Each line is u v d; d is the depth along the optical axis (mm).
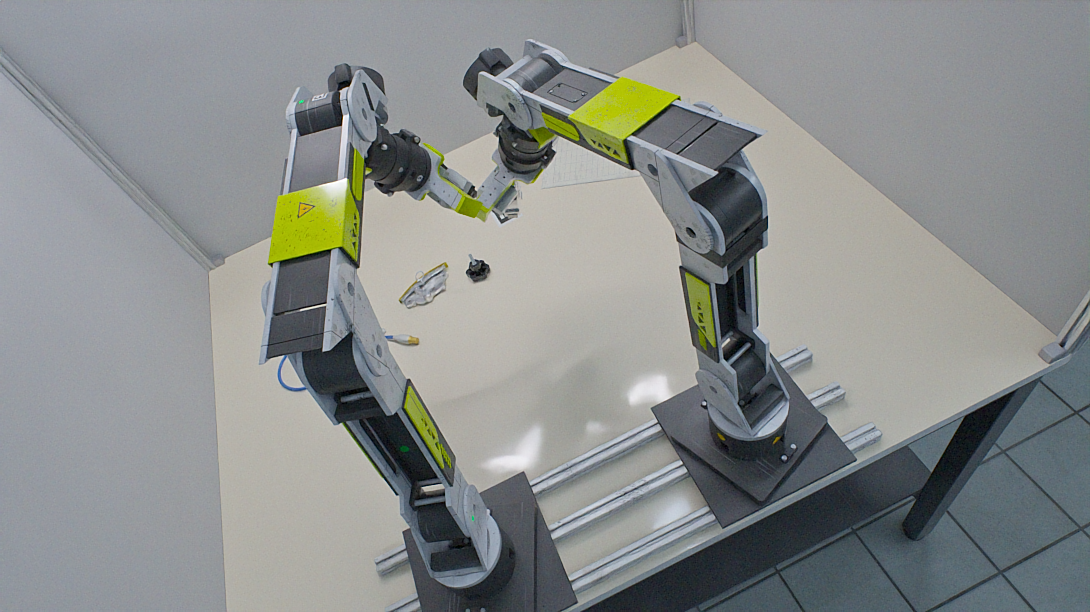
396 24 1176
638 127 540
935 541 1420
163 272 1183
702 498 831
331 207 556
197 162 1217
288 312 541
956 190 888
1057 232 766
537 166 790
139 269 1107
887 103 938
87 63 1039
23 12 963
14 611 605
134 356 976
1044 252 797
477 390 1017
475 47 1262
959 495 1461
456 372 1049
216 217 1310
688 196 517
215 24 1068
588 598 794
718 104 1276
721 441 804
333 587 885
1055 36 660
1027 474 1452
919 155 925
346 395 591
